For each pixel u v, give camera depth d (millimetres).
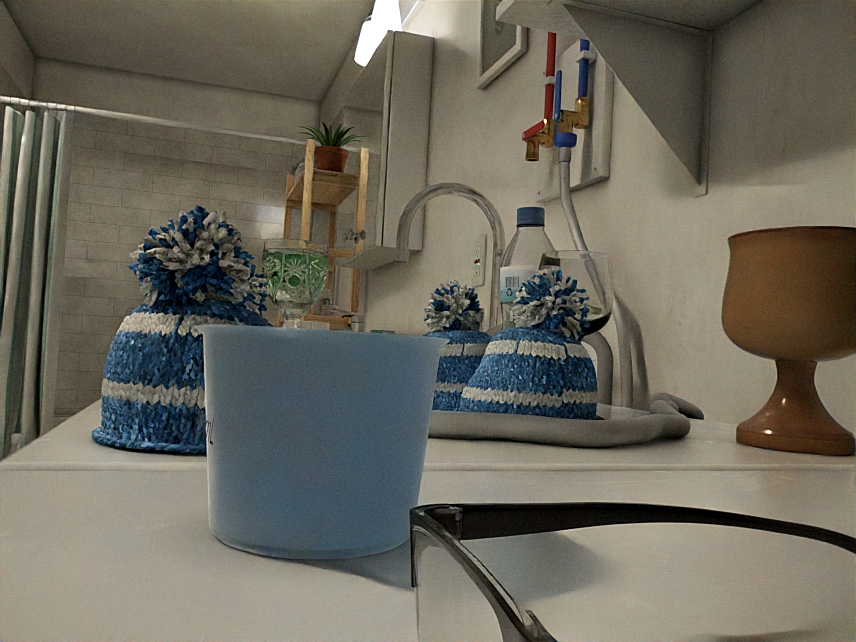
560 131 1156
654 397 746
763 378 805
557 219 1300
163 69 3830
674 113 916
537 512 135
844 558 206
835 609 161
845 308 456
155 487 252
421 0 2228
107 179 3839
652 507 146
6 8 3198
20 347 3072
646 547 207
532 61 1447
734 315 496
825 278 459
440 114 2005
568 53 1263
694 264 931
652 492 296
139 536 190
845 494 317
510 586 165
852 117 716
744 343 498
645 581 174
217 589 153
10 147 3020
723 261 880
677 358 951
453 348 624
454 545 97
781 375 502
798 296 462
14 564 162
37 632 126
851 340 462
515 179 1489
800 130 778
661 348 985
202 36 3386
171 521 207
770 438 478
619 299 1091
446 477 305
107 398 347
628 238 1079
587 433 429
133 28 3340
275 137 3430
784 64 806
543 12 900
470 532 129
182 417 329
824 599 168
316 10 3061
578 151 1206
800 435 468
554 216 1312
